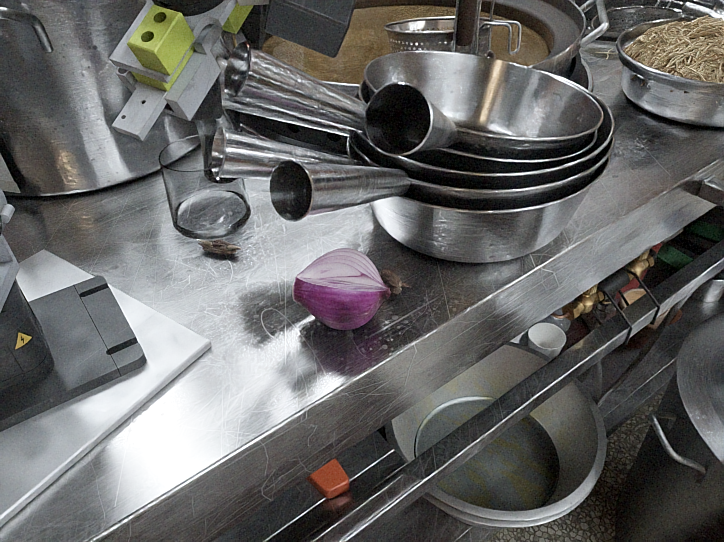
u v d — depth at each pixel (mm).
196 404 465
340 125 516
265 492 509
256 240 630
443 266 585
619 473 1300
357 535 646
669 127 790
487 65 660
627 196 668
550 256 591
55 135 660
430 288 560
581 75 920
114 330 506
